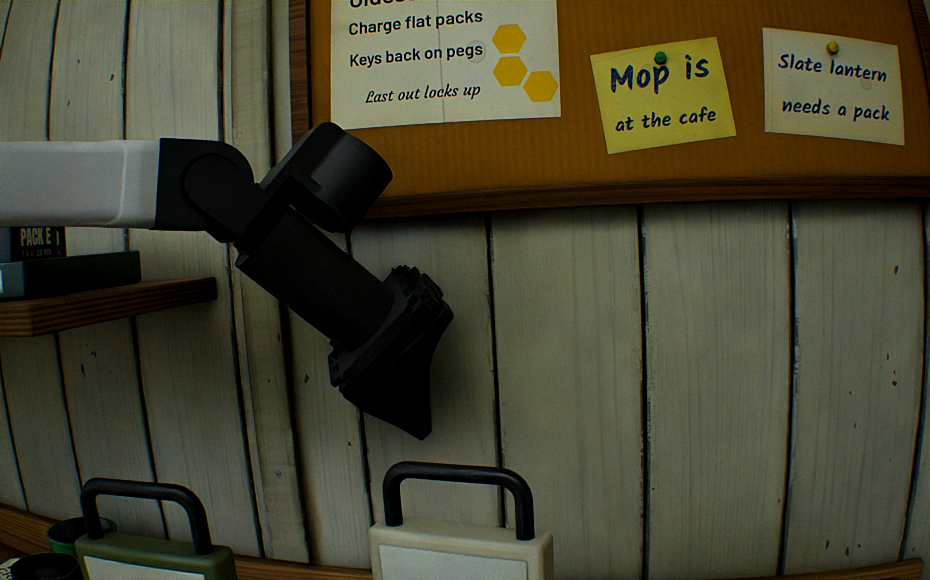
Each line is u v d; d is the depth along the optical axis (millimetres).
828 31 487
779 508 548
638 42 523
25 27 674
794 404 538
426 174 571
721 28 507
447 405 602
